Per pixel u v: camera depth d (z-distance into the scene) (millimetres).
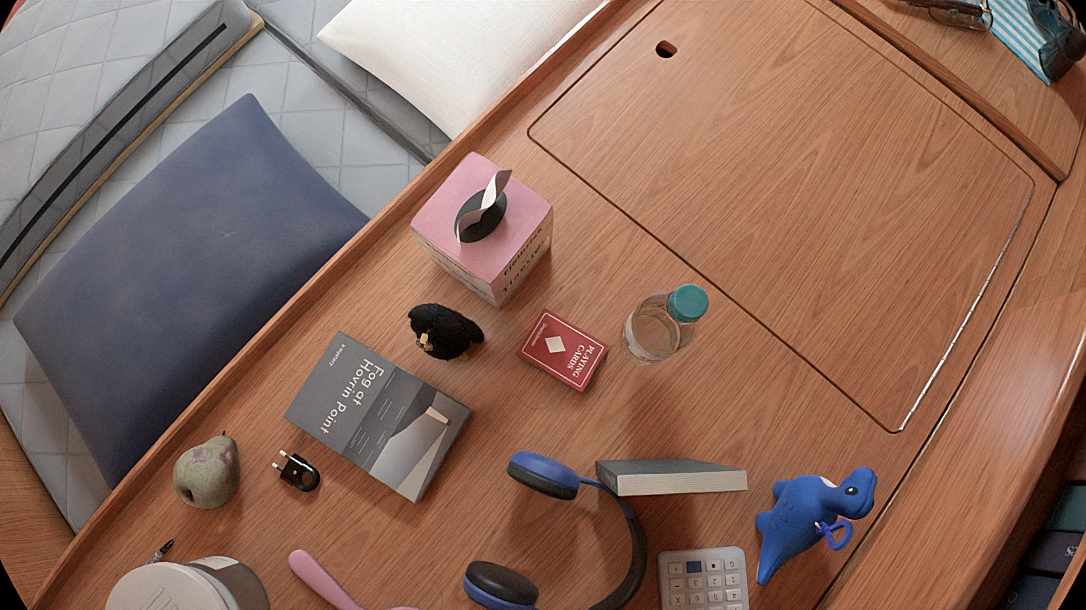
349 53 852
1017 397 223
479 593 504
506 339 639
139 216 713
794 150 703
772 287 654
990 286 654
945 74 727
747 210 680
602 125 712
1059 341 219
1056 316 232
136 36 812
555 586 569
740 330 640
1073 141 693
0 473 680
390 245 669
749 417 614
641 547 547
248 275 706
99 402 665
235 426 612
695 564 559
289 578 569
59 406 776
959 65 721
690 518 586
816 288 654
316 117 906
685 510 588
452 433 588
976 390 258
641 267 661
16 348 801
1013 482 191
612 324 643
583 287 655
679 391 622
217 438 580
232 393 622
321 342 638
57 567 532
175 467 544
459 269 561
